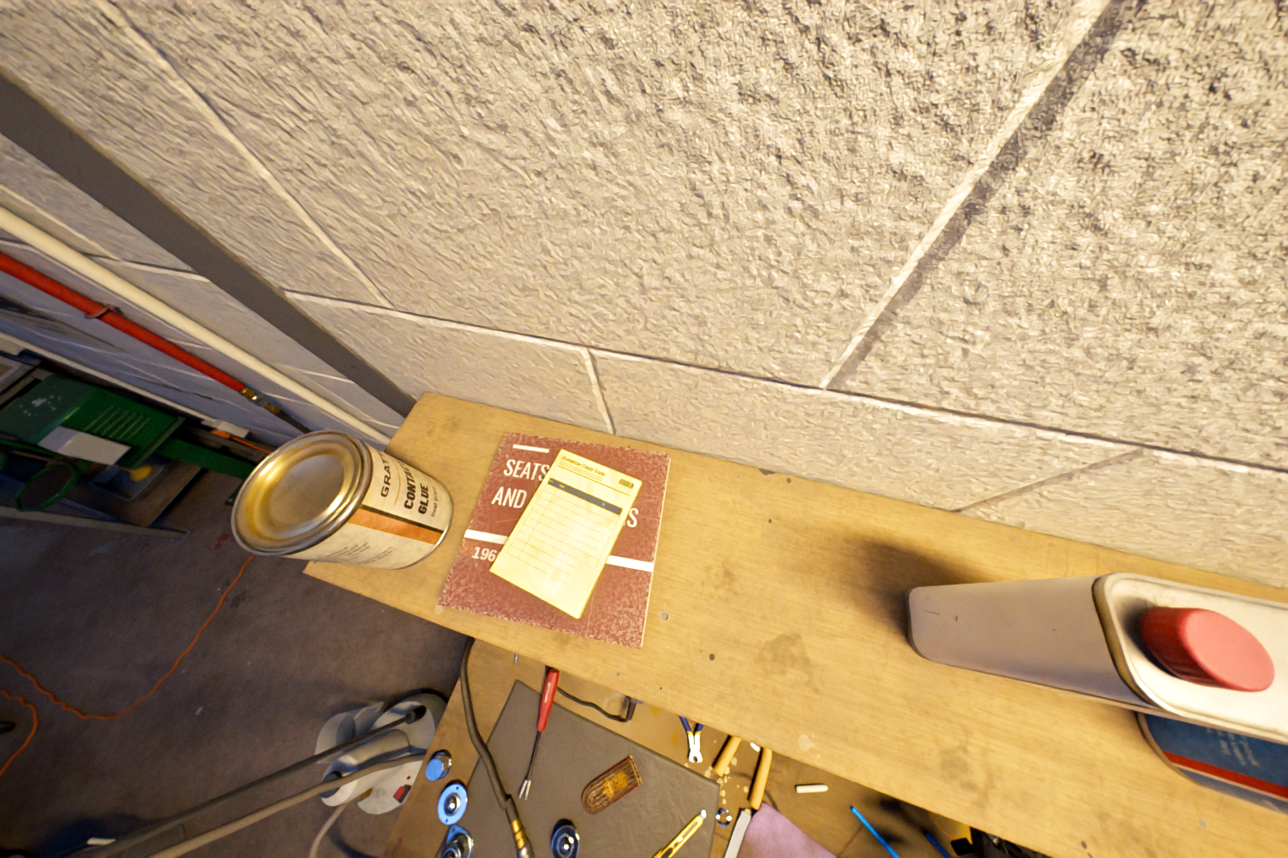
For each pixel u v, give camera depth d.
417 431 0.459
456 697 0.769
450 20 0.131
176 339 0.640
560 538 0.353
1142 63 0.098
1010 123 0.115
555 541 0.352
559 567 0.340
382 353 0.426
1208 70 0.096
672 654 0.324
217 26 0.156
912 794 0.270
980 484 0.311
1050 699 0.290
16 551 1.989
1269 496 0.227
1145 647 0.170
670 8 0.113
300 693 1.565
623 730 0.722
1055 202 0.129
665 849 0.634
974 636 0.250
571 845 0.631
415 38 0.139
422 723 1.330
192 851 1.346
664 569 0.359
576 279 0.229
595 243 0.201
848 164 0.136
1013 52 0.102
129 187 0.271
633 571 0.341
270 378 0.597
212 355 0.660
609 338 0.274
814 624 0.327
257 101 0.182
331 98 0.170
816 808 0.649
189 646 1.681
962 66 0.107
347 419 0.736
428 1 0.128
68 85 0.208
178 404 1.500
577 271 0.223
